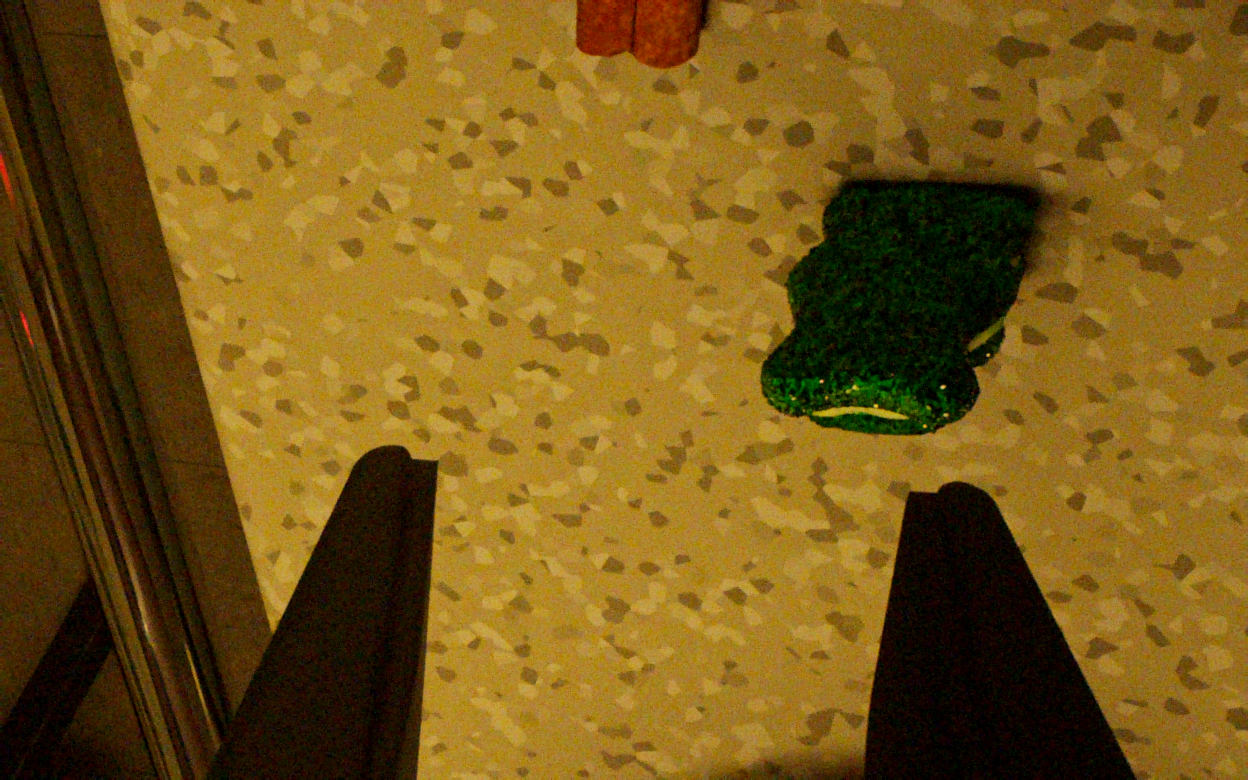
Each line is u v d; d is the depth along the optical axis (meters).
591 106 0.261
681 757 0.323
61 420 0.388
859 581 0.292
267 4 0.266
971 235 0.246
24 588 1.878
